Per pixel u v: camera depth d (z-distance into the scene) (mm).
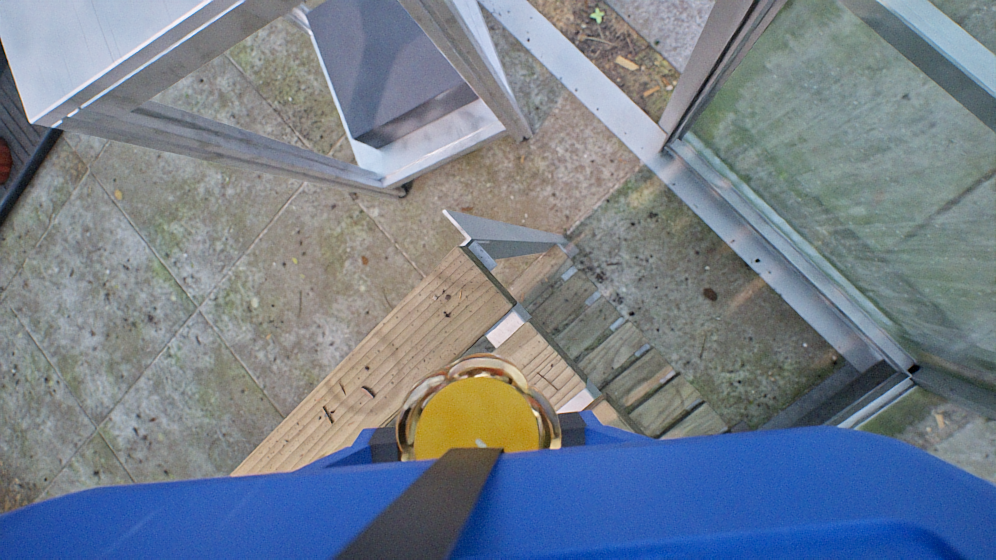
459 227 259
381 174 955
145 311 1336
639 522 73
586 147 992
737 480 84
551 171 1014
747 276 926
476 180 1059
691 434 690
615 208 984
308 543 73
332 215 1161
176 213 1287
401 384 255
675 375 700
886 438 98
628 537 70
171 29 357
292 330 1211
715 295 941
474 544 70
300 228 1187
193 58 398
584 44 990
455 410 129
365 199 1135
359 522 78
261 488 92
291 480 95
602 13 973
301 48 1157
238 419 1271
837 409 856
